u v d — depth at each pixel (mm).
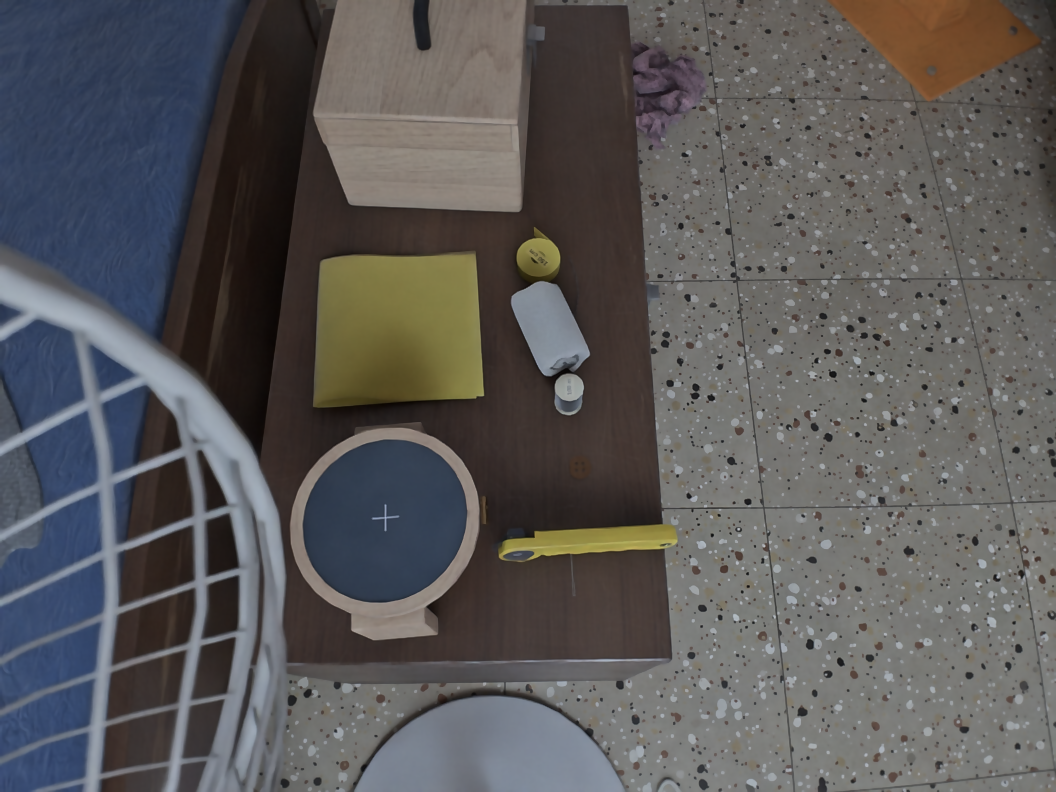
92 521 672
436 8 809
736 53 1563
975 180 1452
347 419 796
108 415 708
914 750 1078
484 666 745
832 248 1391
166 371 133
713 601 1158
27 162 821
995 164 1468
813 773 1069
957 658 1127
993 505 1215
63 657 625
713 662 1125
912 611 1153
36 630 631
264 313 963
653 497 767
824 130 1491
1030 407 1278
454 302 842
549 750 1060
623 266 867
